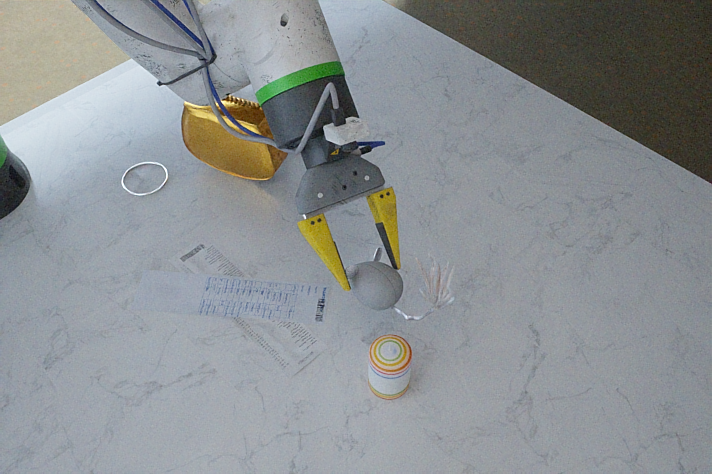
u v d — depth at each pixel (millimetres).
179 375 845
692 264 947
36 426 804
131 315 901
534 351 863
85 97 1180
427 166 1069
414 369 849
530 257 957
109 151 1095
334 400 823
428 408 816
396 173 1060
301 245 973
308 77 732
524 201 1022
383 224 796
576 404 818
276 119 752
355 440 792
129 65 1240
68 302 914
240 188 1043
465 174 1058
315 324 890
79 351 867
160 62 792
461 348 867
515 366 850
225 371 849
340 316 898
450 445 787
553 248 966
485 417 808
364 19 1320
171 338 878
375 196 790
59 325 891
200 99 840
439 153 1087
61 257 962
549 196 1029
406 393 829
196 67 795
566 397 824
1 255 964
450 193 1033
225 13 750
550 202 1021
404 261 954
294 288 925
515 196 1029
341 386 835
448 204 1020
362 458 778
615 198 1025
